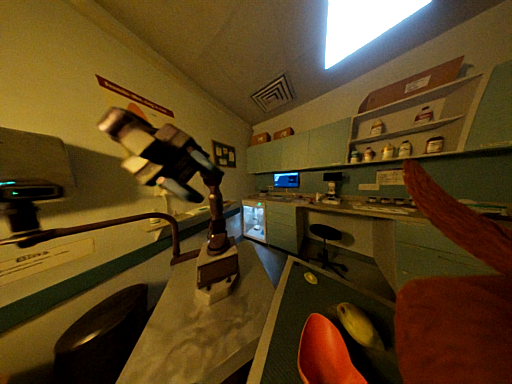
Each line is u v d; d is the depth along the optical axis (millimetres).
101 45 1002
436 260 1120
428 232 1111
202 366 430
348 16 1048
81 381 811
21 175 719
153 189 1154
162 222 1096
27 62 824
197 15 999
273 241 1915
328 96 1799
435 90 1230
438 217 187
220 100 1759
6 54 795
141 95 1122
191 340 482
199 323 519
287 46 1184
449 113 1306
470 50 1334
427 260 1139
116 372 885
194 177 1457
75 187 807
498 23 1290
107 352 842
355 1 989
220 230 627
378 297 492
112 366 867
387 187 1586
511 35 1270
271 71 1378
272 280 1461
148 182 165
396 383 333
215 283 610
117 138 212
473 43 1329
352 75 1599
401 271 1218
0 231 770
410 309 118
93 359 816
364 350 366
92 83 952
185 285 674
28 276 823
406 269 1201
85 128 915
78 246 907
